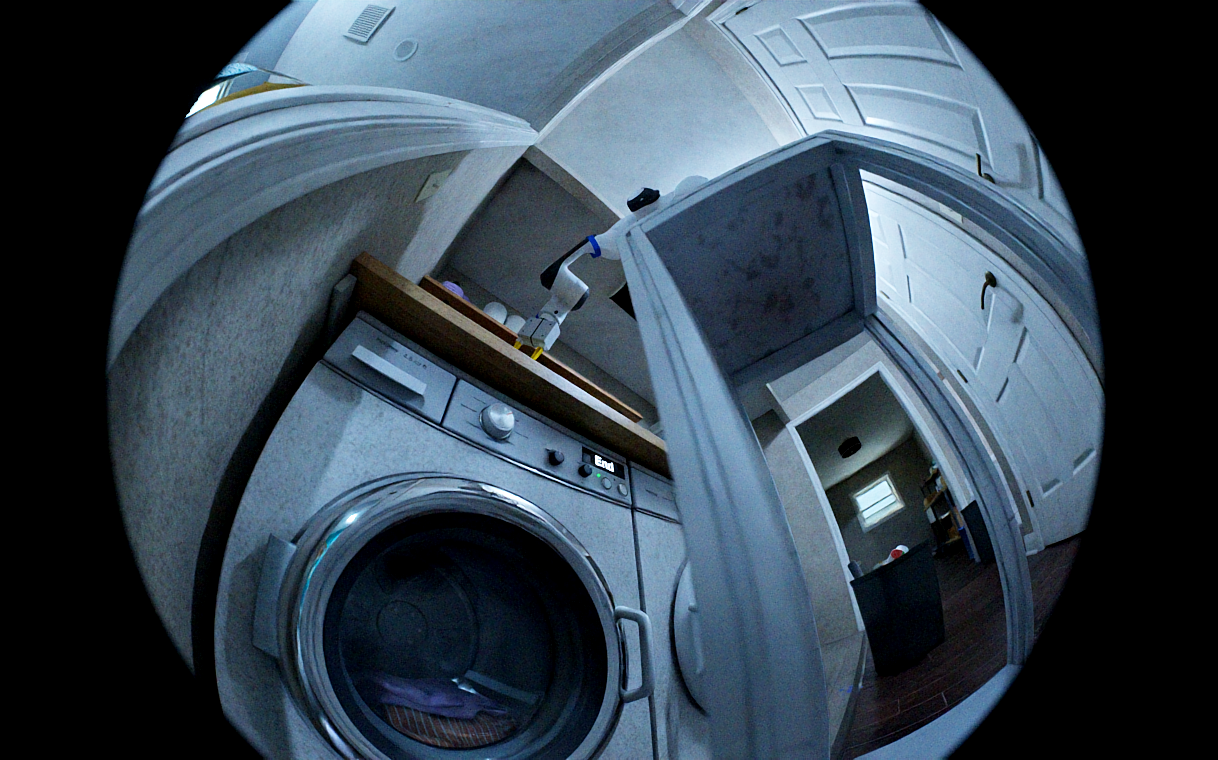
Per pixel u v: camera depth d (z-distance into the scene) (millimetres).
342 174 172
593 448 706
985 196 63
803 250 394
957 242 475
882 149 163
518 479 505
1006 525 114
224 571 92
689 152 1361
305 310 286
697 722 385
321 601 161
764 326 504
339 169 161
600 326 2231
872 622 658
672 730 343
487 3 559
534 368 579
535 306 2075
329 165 144
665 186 1520
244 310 141
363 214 300
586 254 1826
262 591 116
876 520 4107
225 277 94
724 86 1033
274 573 140
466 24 648
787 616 77
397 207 403
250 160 51
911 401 1840
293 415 260
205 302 78
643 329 227
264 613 103
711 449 146
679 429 157
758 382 553
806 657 63
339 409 322
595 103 1148
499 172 1045
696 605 100
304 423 270
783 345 536
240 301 129
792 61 533
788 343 533
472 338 503
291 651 98
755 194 307
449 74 885
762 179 291
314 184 140
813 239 378
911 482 3779
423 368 467
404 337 466
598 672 339
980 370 636
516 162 1205
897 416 3499
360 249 369
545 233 1704
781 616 78
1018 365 350
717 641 85
